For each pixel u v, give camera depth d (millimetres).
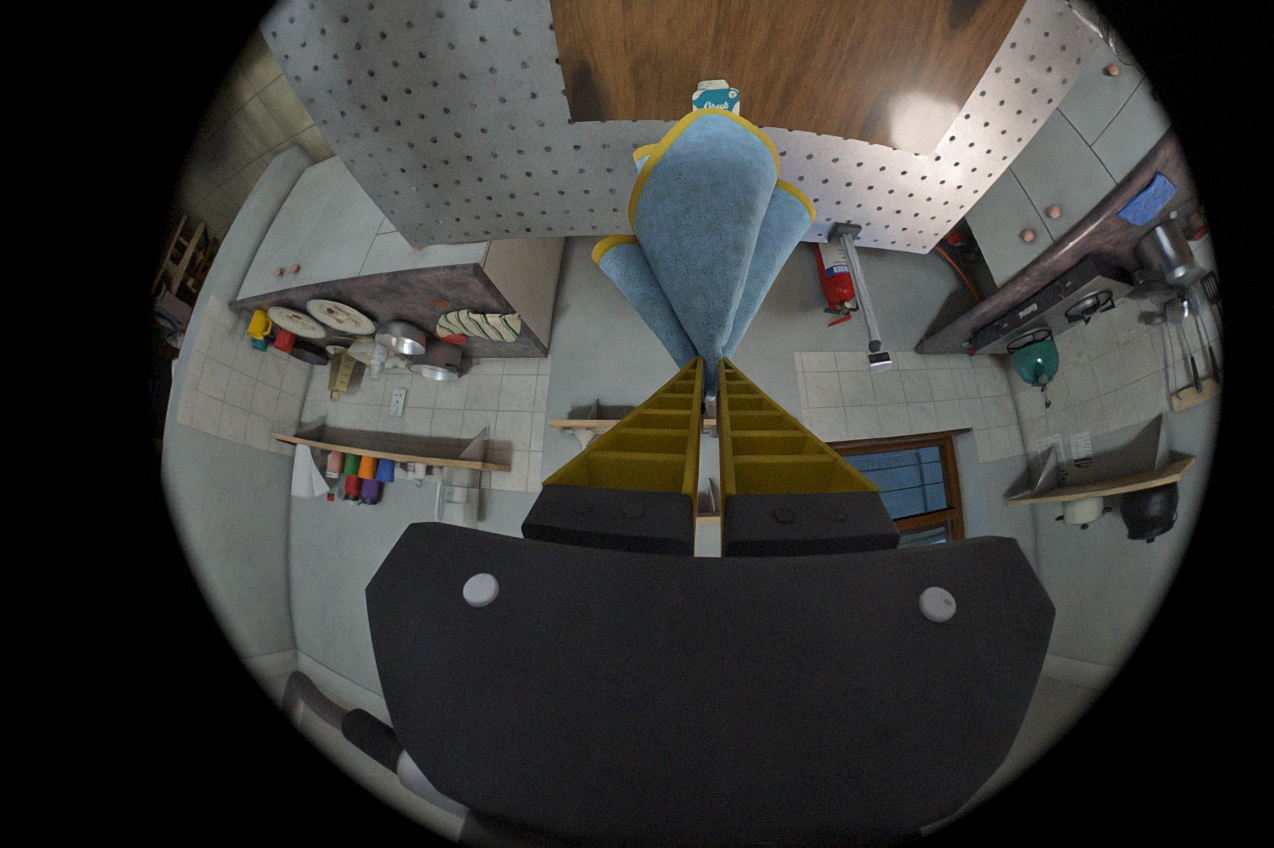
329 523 1007
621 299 1436
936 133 453
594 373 1312
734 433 92
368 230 865
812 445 87
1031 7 198
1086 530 795
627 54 372
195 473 498
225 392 722
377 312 909
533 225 679
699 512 1137
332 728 432
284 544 906
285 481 1008
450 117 420
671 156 165
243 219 779
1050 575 915
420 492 1106
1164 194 321
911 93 395
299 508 1006
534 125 463
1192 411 391
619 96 432
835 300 1362
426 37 292
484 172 535
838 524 59
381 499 1078
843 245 707
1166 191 310
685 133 168
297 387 1156
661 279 166
